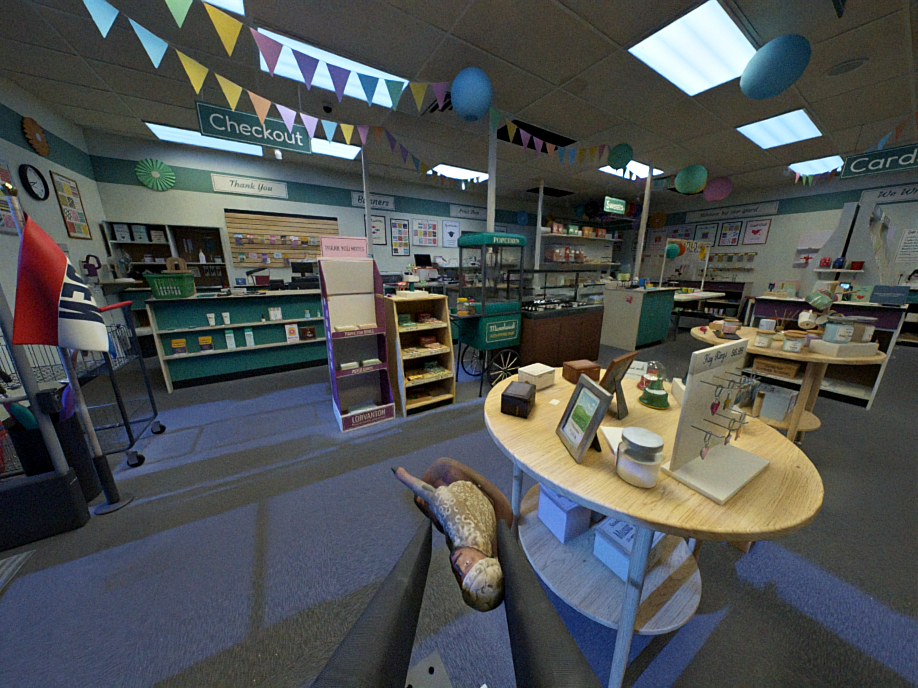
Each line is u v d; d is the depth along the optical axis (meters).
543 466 0.707
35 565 1.206
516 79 2.630
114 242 3.856
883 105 3.013
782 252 6.059
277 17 1.976
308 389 2.930
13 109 2.621
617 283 4.650
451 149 4.231
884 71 2.488
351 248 2.280
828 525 1.407
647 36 2.094
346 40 2.178
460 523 0.107
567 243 6.288
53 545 1.293
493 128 2.866
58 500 1.320
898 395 2.834
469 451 1.964
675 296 4.857
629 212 7.236
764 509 0.583
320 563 1.222
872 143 3.944
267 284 4.655
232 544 1.303
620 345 4.412
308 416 2.408
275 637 0.978
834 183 5.393
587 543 1.040
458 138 3.865
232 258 4.632
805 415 1.937
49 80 2.638
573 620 1.029
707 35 2.091
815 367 1.659
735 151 4.257
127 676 0.882
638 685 0.869
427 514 0.157
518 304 2.826
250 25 2.031
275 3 1.869
